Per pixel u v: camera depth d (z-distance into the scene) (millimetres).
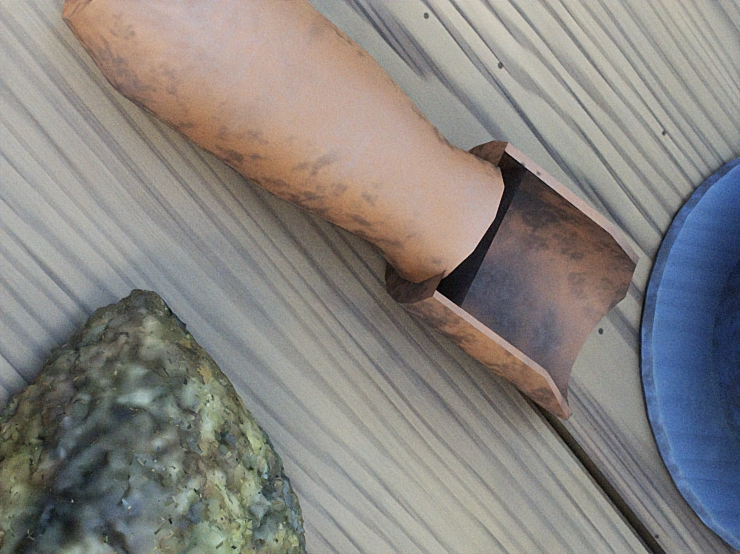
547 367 352
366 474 334
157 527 272
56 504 275
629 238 369
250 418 296
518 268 349
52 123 307
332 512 330
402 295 324
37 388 290
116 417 281
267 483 294
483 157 329
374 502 335
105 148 311
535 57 359
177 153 318
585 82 365
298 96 297
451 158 316
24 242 303
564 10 363
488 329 321
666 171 375
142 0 286
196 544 276
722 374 370
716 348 372
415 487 340
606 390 364
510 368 327
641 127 372
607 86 368
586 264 350
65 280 306
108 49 292
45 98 306
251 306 324
